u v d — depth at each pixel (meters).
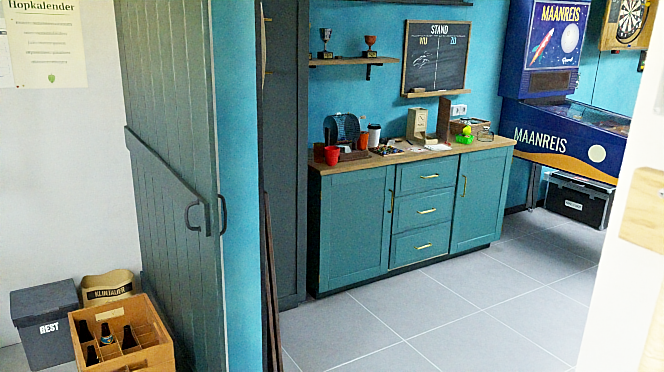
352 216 2.964
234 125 1.543
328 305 3.033
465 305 3.076
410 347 2.672
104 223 2.666
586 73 4.508
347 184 2.873
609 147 3.331
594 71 4.562
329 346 2.661
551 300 3.157
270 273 1.933
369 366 2.519
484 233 3.678
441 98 3.500
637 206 0.455
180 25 1.490
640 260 0.480
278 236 2.717
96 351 1.985
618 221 0.492
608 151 3.341
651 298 0.476
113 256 2.744
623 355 0.509
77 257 2.645
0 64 2.224
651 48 0.443
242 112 1.544
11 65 2.246
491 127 4.053
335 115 2.960
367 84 3.291
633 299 0.491
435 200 3.293
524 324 2.902
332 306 3.024
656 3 4.567
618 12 4.236
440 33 3.471
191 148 1.590
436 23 3.427
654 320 0.419
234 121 1.539
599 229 4.251
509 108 3.961
